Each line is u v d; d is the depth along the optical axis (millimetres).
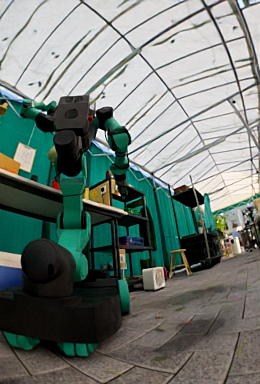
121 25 1587
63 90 2126
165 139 3434
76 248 707
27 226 1457
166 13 1306
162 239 3211
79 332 290
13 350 238
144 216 2274
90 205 1241
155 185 4003
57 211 1319
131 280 1595
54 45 1591
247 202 6665
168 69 2190
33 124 1929
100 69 2051
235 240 4702
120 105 2598
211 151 4216
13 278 765
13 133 1690
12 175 816
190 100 2713
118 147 942
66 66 1860
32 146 1809
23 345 250
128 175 3277
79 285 743
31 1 1011
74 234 831
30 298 318
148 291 1397
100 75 2113
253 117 2544
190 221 5163
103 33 1661
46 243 414
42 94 2040
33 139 1852
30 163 1664
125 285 765
